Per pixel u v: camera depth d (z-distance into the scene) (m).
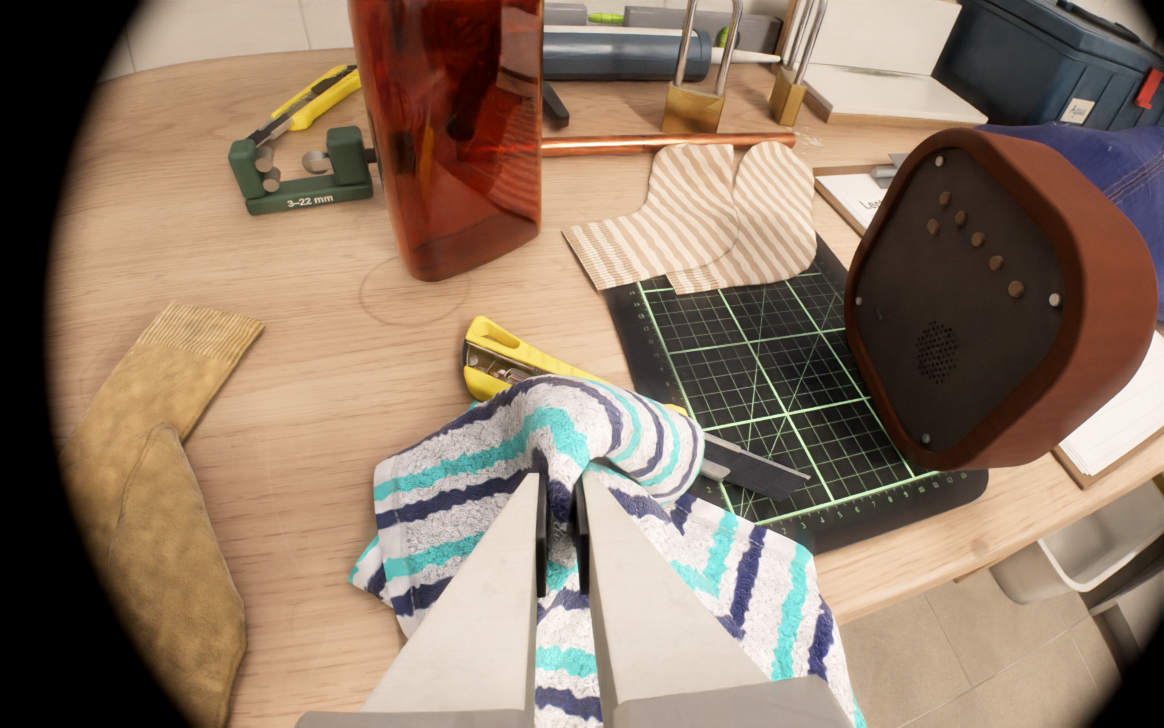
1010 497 0.255
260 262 0.294
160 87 0.431
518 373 0.258
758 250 0.356
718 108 0.444
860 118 0.542
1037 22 0.523
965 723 0.906
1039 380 0.175
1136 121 0.602
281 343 0.258
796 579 0.201
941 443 0.229
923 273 0.246
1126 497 1.179
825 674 0.175
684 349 0.290
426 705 0.057
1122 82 0.542
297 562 0.190
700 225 0.365
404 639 0.179
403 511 0.198
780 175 0.441
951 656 0.998
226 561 0.184
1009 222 0.193
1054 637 1.037
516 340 0.266
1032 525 0.245
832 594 0.212
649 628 0.074
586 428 0.141
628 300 0.310
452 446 0.215
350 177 0.330
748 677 0.064
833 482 0.245
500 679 0.063
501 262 0.322
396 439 0.233
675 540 0.175
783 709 0.054
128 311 0.255
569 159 0.416
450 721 0.051
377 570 0.186
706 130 0.460
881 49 0.616
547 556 0.129
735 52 0.554
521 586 0.084
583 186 0.392
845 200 0.424
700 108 0.447
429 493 0.203
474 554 0.094
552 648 0.155
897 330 0.265
